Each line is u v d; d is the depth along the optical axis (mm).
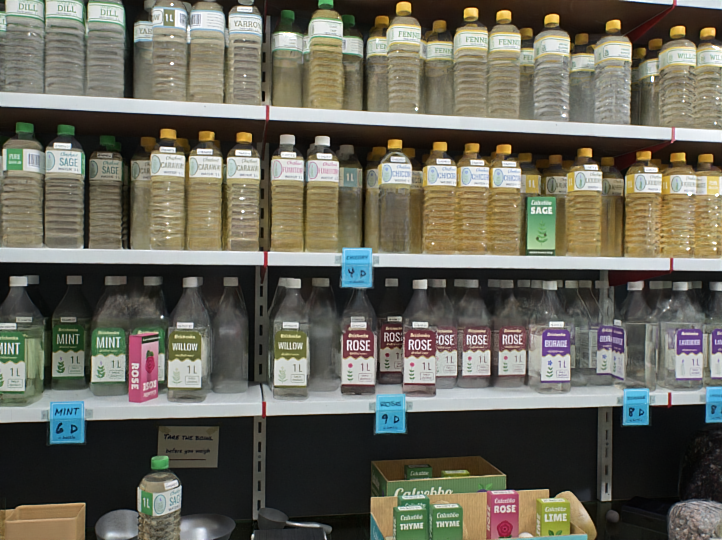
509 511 1500
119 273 1670
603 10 1641
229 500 1720
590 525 1532
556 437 1877
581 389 1637
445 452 1820
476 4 1613
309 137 1625
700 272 1953
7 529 1244
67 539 1263
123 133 1602
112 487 1669
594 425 1897
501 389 1624
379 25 1638
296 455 1749
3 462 1625
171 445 1693
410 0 1594
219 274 1713
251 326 1727
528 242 1593
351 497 1775
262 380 1708
